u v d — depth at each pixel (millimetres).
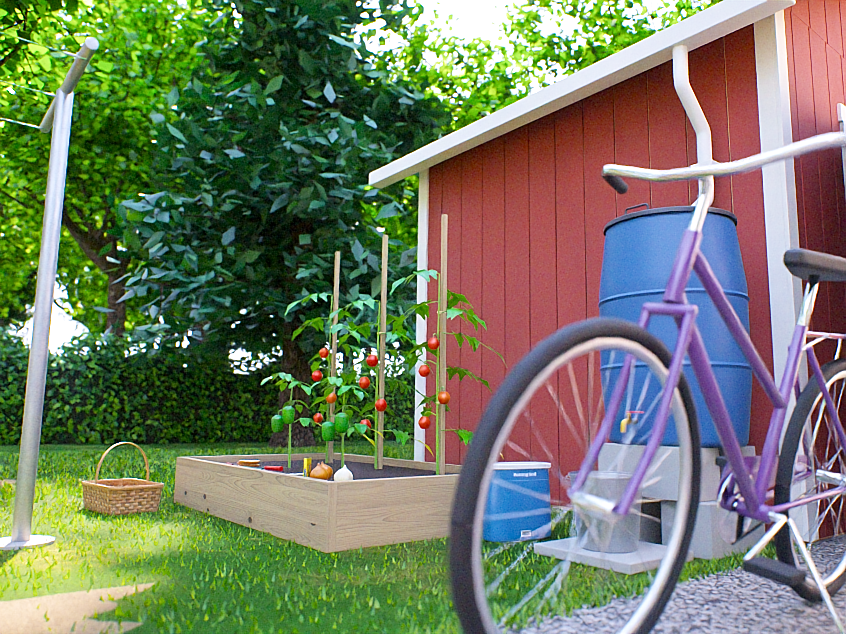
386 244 3610
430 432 4430
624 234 2624
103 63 6838
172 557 2201
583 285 3555
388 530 2480
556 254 3735
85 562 2085
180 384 10631
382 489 2482
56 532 2620
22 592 1751
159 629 1470
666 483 2394
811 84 3101
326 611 1624
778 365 2711
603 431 1233
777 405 1551
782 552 1617
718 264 2471
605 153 3529
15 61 6702
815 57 3168
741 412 2441
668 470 2393
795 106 2954
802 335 1591
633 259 2560
